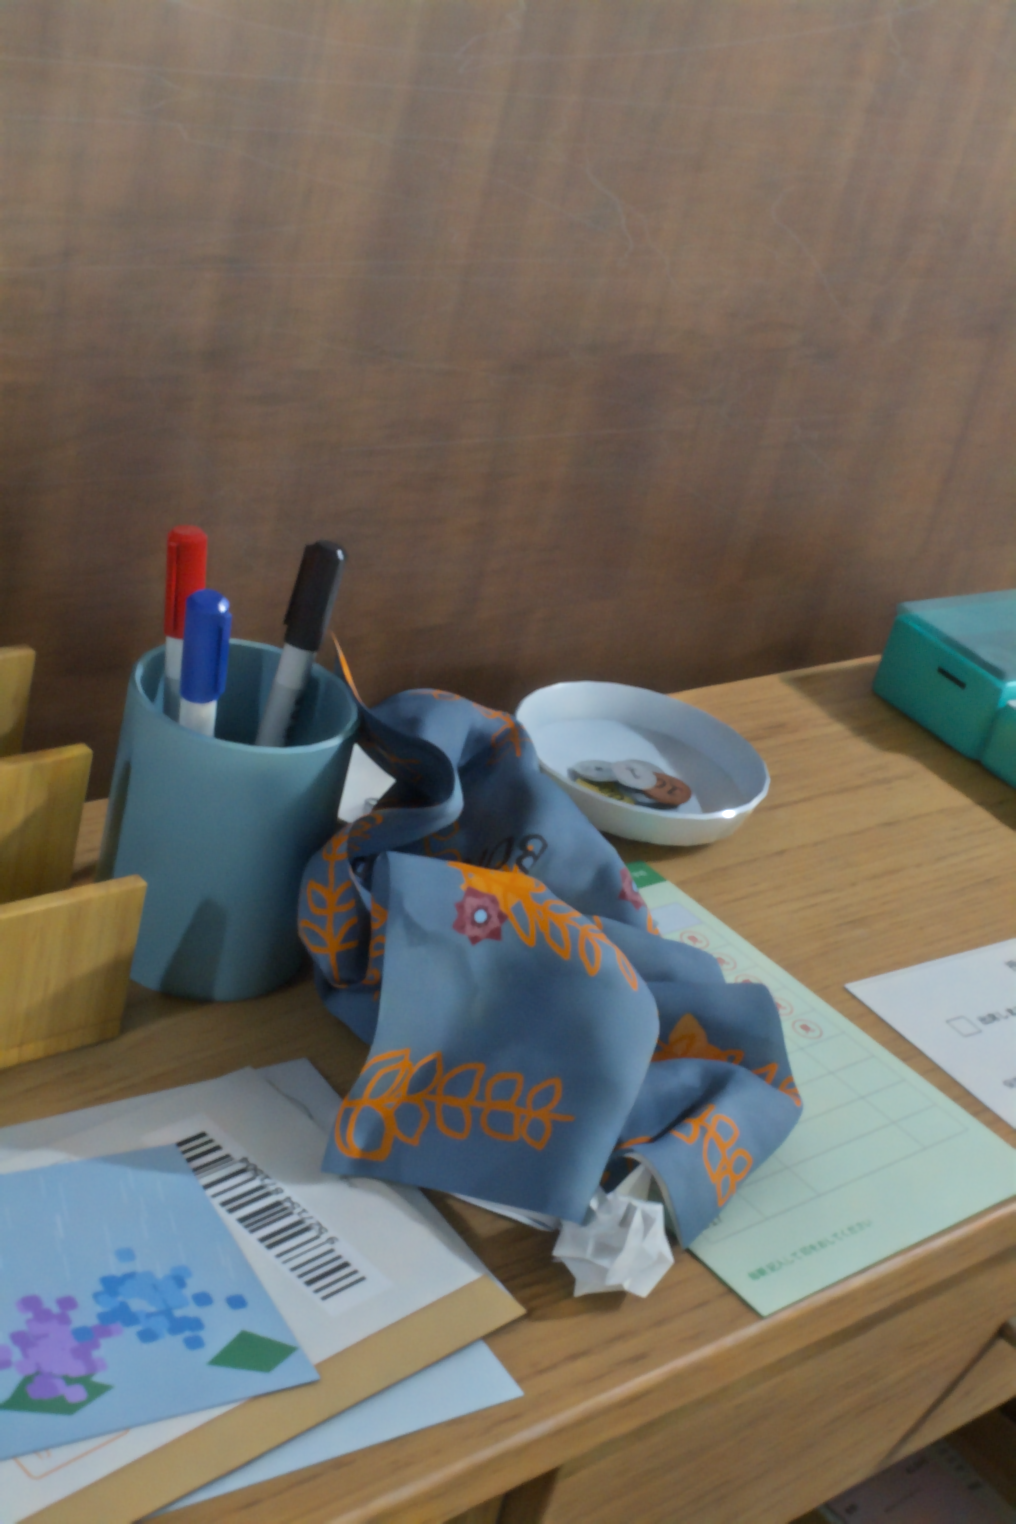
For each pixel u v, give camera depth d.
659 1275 0.662
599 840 0.781
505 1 0.800
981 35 0.978
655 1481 0.688
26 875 0.707
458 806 0.724
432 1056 0.678
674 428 0.980
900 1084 0.795
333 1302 0.627
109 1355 0.589
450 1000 0.676
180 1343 0.598
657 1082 0.713
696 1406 0.680
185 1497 0.559
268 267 0.793
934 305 1.056
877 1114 0.776
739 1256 0.691
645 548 1.009
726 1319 0.666
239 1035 0.731
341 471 0.865
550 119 0.842
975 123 1.006
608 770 0.935
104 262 0.748
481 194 0.839
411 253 0.832
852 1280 0.696
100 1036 0.709
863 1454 0.790
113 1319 0.600
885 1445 0.800
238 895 0.723
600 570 0.997
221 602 0.679
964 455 1.137
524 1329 0.642
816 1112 0.768
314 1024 0.746
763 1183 0.726
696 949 0.780
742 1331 0.664
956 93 0.987
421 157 0.812
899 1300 0.725
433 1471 0.587
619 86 0.856
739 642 1.094
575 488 0.958
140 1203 0.642
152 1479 0.558
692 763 0.963
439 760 0.717
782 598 1.098
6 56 0.687
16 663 0.712
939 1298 0.761
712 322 0.960
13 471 0.767
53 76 0.701
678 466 0.995
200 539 0.716
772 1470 0.744
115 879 0.685
